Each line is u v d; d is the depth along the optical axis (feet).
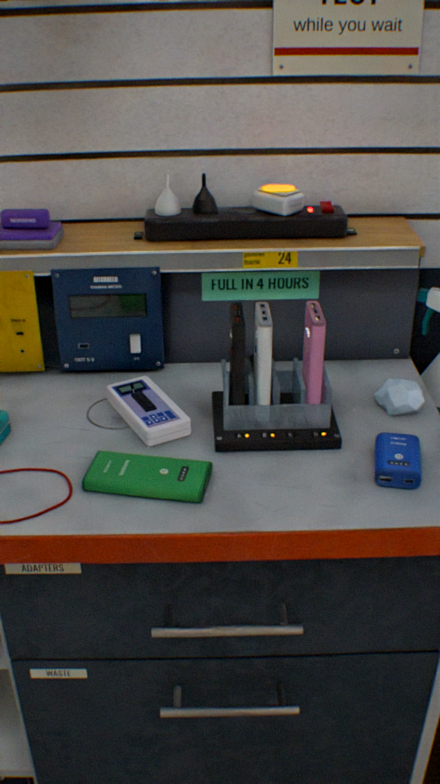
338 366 3.860
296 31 3.474
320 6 3.421
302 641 3.179
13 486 3.083
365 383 3.711
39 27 3.480
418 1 3.405
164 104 3.653
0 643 3.423
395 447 3.113
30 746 3.521
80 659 3.241
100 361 3.800
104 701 3.361
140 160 3.783
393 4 3.413
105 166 3.796
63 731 3.465
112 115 3.677
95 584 3.021
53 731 3.465
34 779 3.755
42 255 3.550
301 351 3.886
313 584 3.024
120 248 3.588
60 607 3.082
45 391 3.715
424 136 3.722
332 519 2.869
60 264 3.580
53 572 2.988
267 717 3.417
